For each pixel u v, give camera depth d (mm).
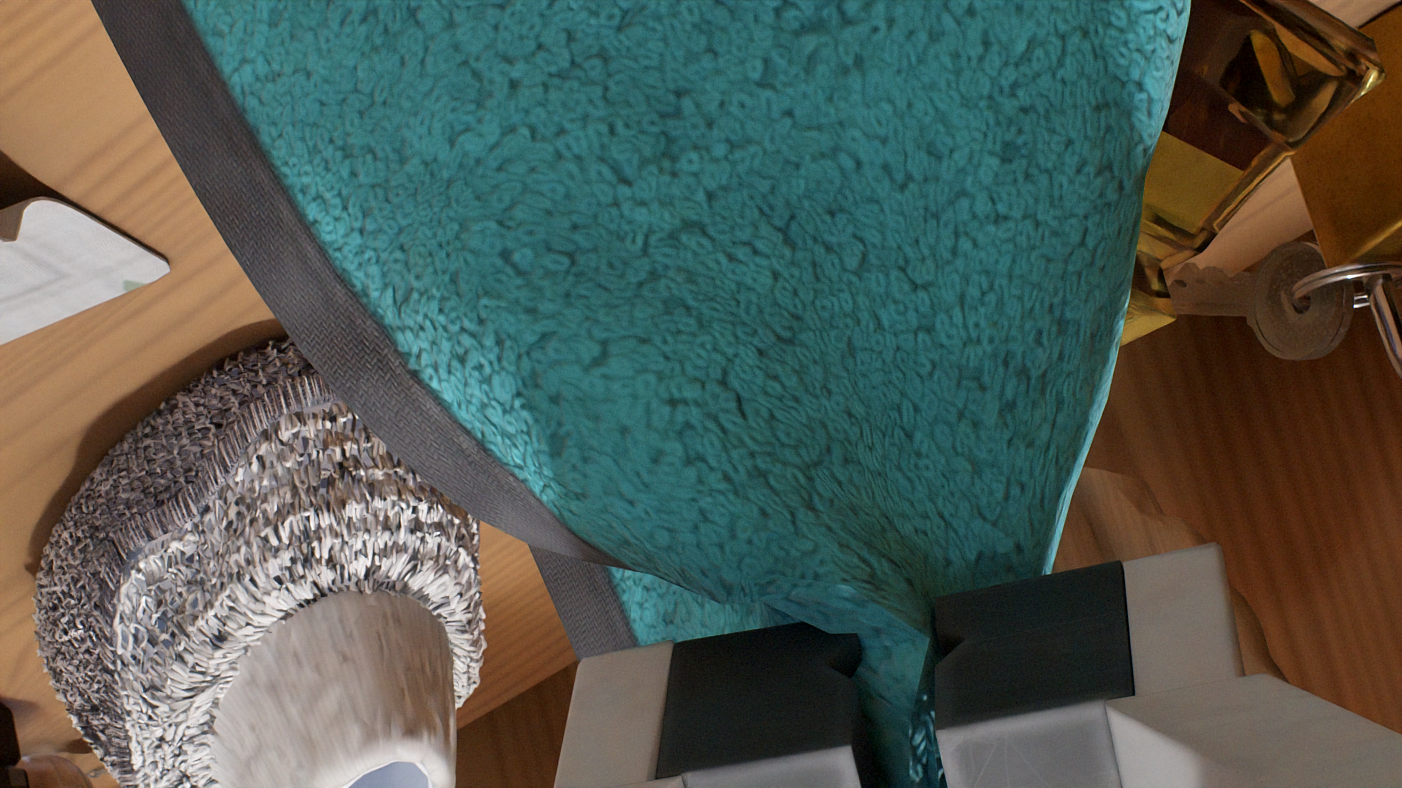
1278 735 160
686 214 188
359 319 196
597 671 183
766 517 181
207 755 507
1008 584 182
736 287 187
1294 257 507
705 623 214
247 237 203
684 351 185
